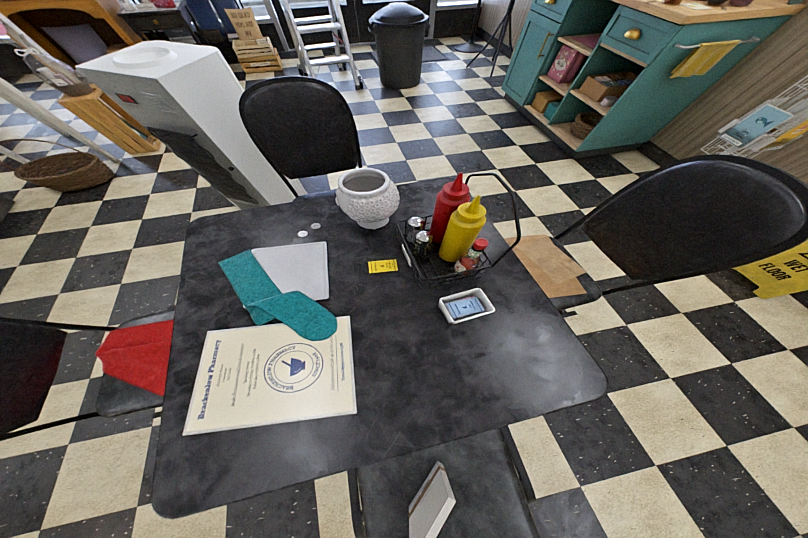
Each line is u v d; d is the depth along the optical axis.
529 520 0.535
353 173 0.523
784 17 1.159
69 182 1.680
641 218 0.702
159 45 0.822
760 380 1.062
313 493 0.885
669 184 0.633
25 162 1.796
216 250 0.603
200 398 0.430
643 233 0.705
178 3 2.221
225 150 0.947
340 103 0.840
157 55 0.791
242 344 0.479
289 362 0.460
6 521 0.856
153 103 0.789
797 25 1.158
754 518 0.838
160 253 1.461
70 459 0.946
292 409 0.420
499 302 0.521
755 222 0.523
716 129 1.503
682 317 1.215
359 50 3.104
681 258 0.642
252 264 0.568
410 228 0.523
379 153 1.957
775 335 1.163
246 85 2.622
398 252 0.593
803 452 0.930
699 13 1.072
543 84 1.979
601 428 0.978
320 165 1.011
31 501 0.883
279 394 0.432
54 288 1.344
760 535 0.817
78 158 1.790
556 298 0.808
